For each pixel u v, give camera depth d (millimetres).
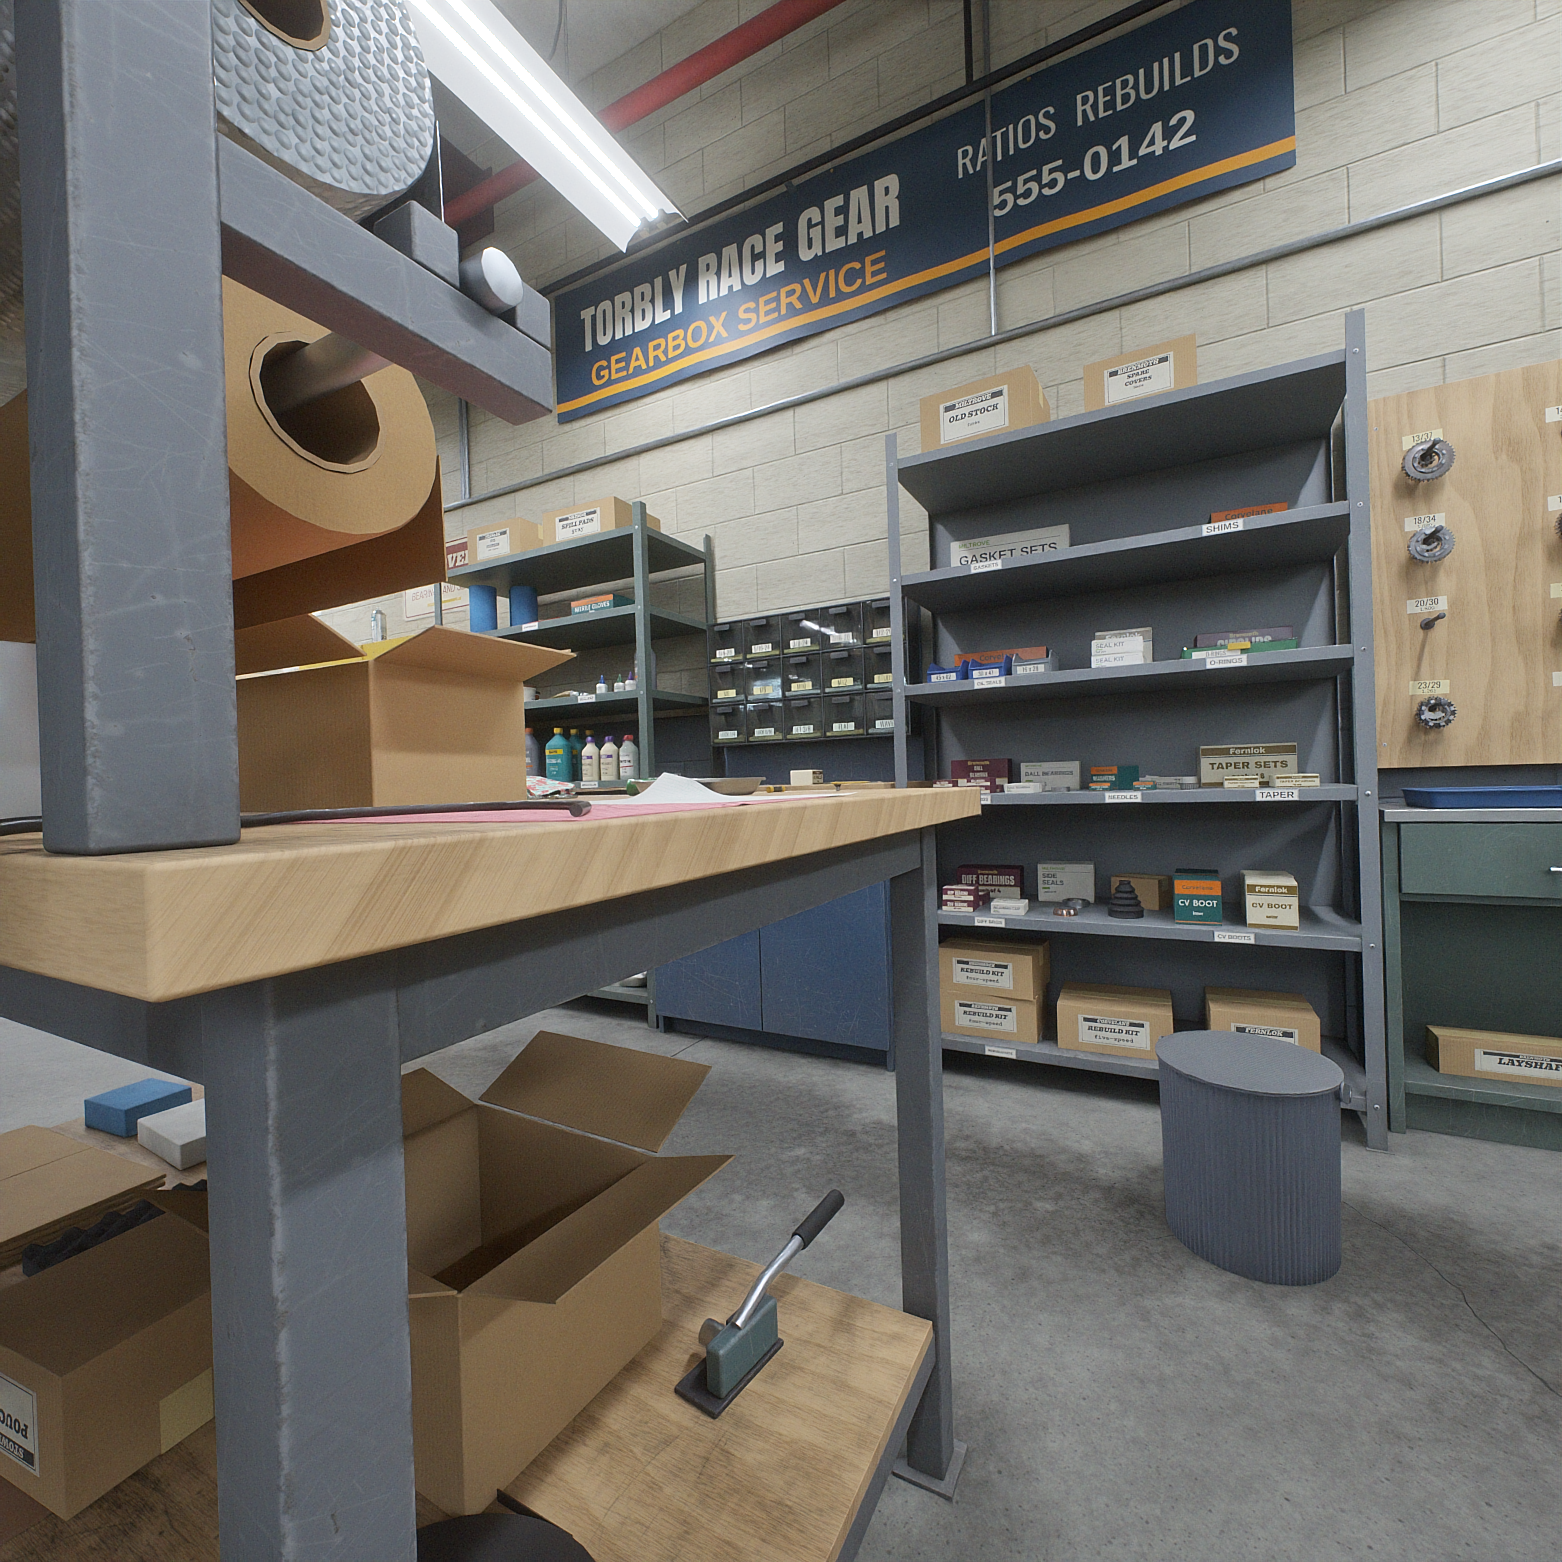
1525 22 1891
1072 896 2296
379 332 317
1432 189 1984
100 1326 759
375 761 715
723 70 2804
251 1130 263
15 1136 1439
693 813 405
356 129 489
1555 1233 1380
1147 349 1939
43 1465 707
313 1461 266
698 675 3153
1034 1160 1698
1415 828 1731
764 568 2989
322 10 470
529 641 3173
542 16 3105
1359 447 1684
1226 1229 1303
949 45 2594
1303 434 2067
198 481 242
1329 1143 1274
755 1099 2070
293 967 220
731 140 3026
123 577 225
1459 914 1960
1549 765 1895
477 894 277
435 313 329
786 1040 2450
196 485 242
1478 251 1942
